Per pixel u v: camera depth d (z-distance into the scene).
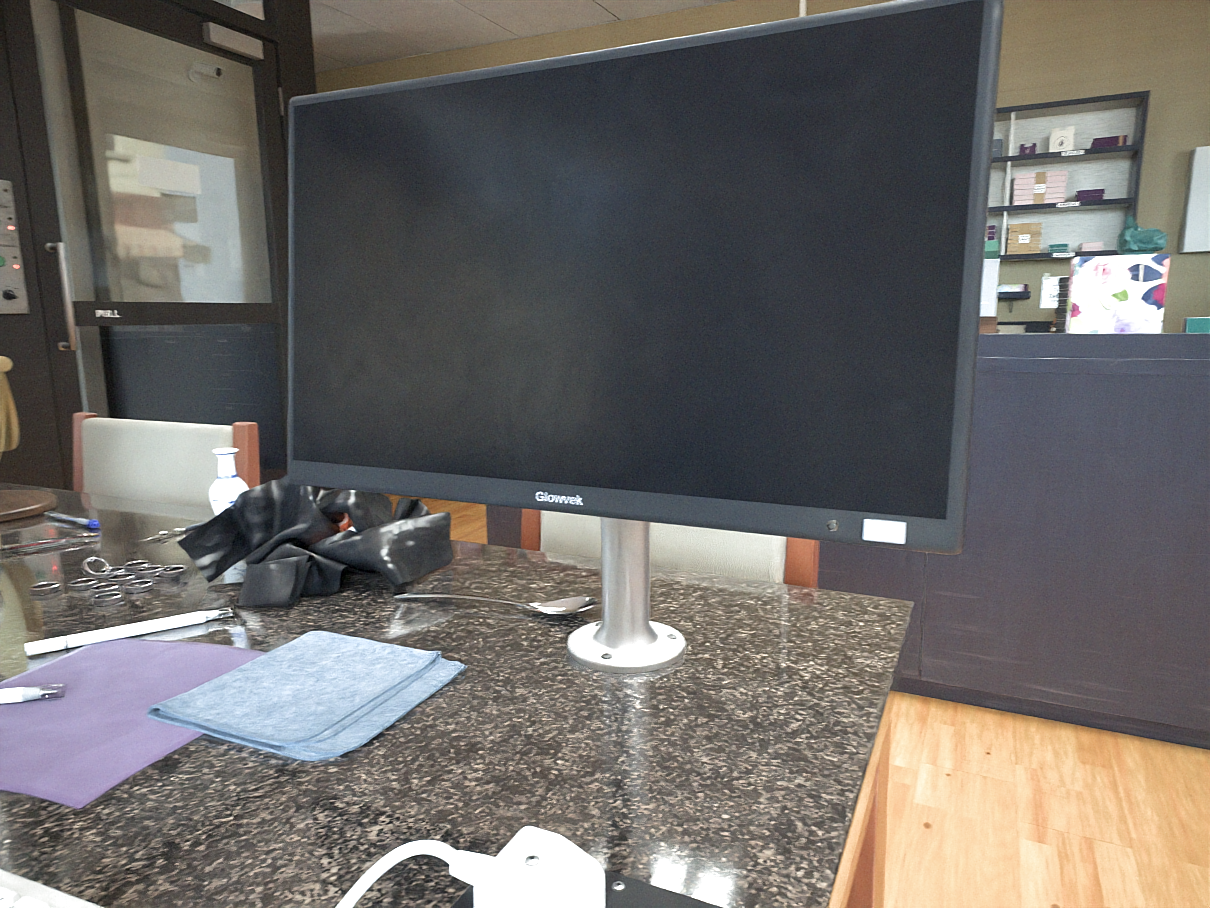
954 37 0.430
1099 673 1.953
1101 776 1.825
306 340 0.630
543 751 0.509
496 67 0.549
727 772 0.484
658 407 0.509
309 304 0.627
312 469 0.634
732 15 4.057
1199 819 1.678
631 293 0.513
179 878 0.402
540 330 0.542
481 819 0.442
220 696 0.571
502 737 0.526
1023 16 3.551
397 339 0.593
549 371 0.541
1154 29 3.373
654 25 4.229
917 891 1.469
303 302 0.629
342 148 0.605
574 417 0.535
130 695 0.592
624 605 0.637
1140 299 1.849
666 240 0.502
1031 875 1.511
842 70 0.454
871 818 0.706
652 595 0.783
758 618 0.723
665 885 0.391
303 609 0.757
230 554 0.858
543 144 0.535
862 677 0.607
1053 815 1.686
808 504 0.473
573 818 0.442
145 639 0.694
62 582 0.845
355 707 0.553
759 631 0.694
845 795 0.461
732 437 0.490
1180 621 1.868
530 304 0.545
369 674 0.603
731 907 0.376
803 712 0.555
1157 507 1.852
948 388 0.438
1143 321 1.854
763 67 0.472
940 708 2.127
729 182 0.483
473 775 0.484
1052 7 3.504
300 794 0.468
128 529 1.048
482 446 0.566
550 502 0.546
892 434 0.451
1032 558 1.975
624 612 0.638
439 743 0.520
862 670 0.618
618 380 0.520
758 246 0.478
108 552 0.948
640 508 0.518
